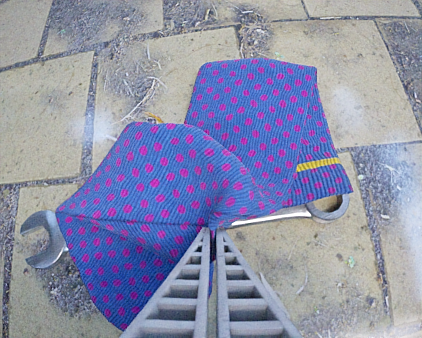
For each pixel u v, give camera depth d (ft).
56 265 0.616
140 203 0.544
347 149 0.652
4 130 0.764
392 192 0.607
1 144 0.748
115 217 0.538
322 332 0.523
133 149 0.551
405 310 0.516
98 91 0.774
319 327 0.527
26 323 0.573
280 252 0.588
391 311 0.519
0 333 0.566
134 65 0.794
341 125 0.675
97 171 0.600
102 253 0.592
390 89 0.699
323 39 0.773
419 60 0.726
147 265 0.584
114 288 0.578
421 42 0.749
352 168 0.636
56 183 0.688
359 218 0.595
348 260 0.567
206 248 0.432
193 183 0.552
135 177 0.551
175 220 0.541
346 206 0.570
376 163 0.634
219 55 0.778
